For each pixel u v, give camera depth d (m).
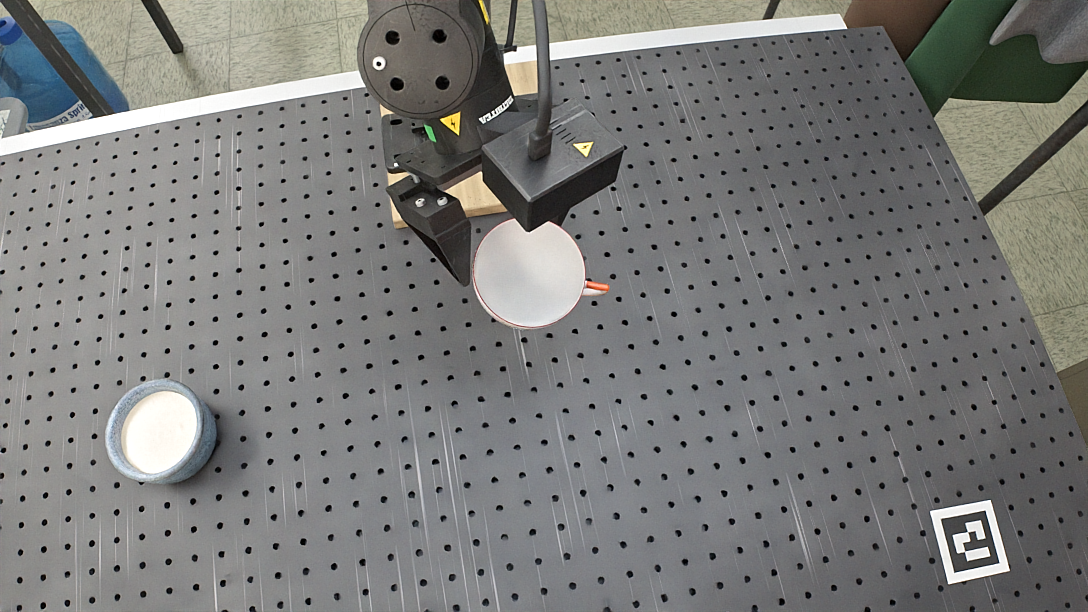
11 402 0.620
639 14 1.802
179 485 0.592
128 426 0.577
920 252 0.693
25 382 0.628
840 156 0.740
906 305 0.668
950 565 0.567
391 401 0.626
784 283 0.677
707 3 1.824
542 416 0.622
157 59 1.739
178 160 0.733
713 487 0.597
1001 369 0.641
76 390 0.626
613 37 0.810
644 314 0.663
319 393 0.629
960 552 0.571
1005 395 0.630
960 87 1.044
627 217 0.706
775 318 0.663
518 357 0.644
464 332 0.654
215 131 0.748
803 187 0.723
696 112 0.762
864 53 0.804
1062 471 0.599
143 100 1.682
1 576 0.554
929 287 0.677
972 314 0.665
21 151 0.740
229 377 0.634
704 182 0.724
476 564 0.570
